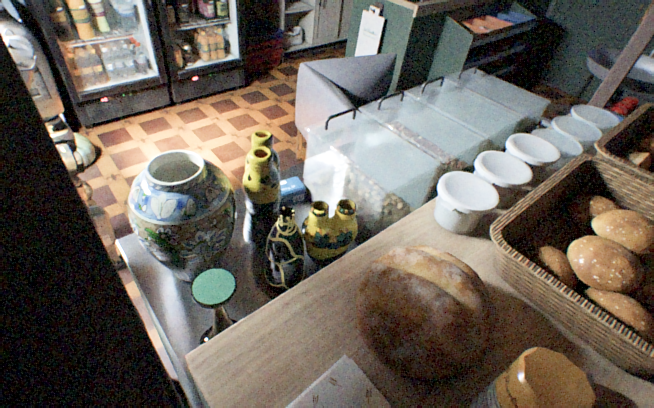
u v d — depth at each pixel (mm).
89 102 2562
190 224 665
